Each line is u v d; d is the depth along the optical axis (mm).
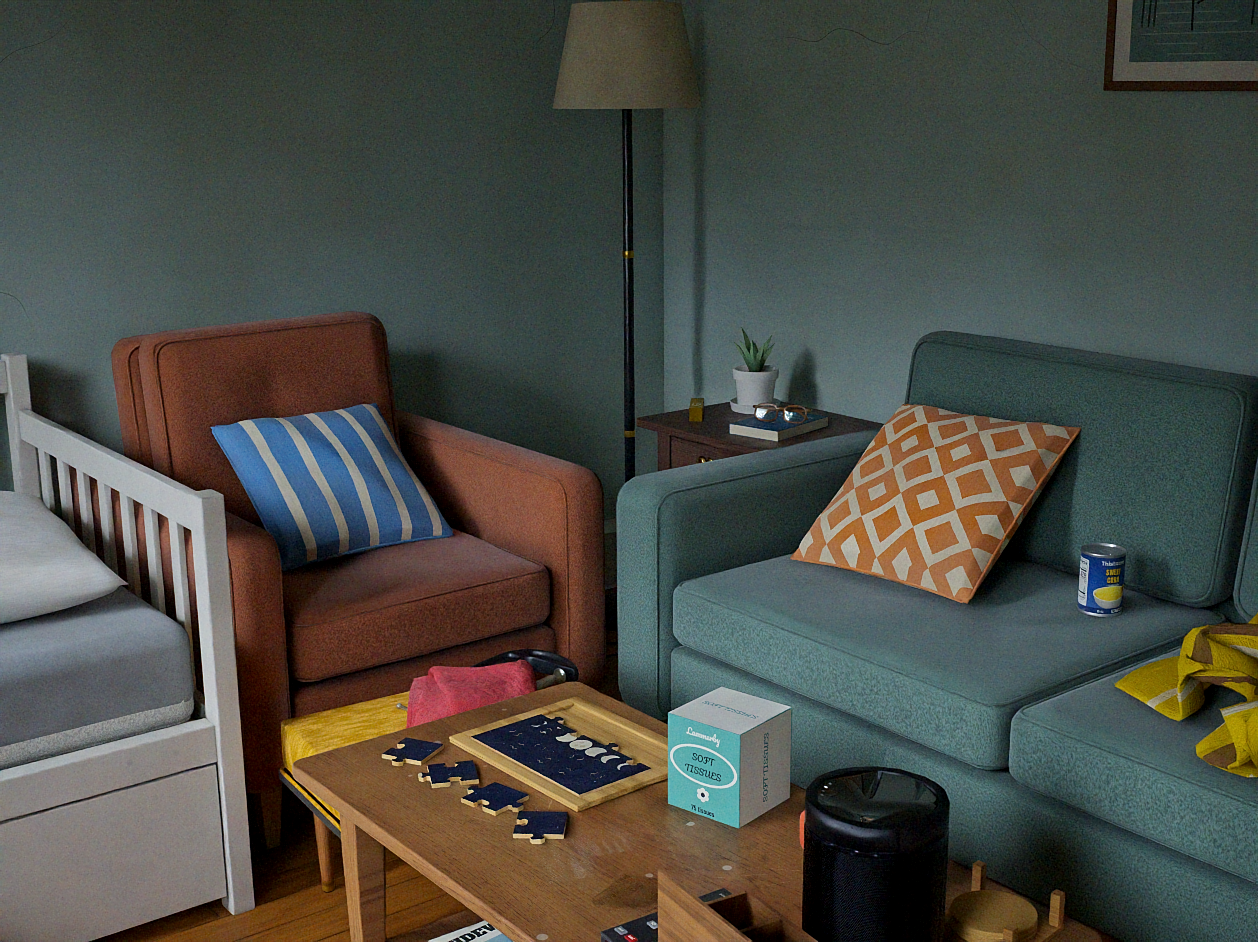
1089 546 2707
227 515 2732
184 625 2593
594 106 3599
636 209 4122
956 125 3358
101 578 2502
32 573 2460
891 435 3043
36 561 2483
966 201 3369
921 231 3482
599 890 1828
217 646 2478
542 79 3866
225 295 3459
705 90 3973
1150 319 3055
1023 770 2302
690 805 2024
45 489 3088
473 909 1819
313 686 2788
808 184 3737
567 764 2146
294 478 3049
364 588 2863
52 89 3146
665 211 4173
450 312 3828
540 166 3910
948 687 2417
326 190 3562
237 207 3438
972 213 3361
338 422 3199
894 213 3537
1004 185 3282
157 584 2667
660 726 2296
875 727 2591
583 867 1883
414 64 3640
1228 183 2878
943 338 3147
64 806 2383
